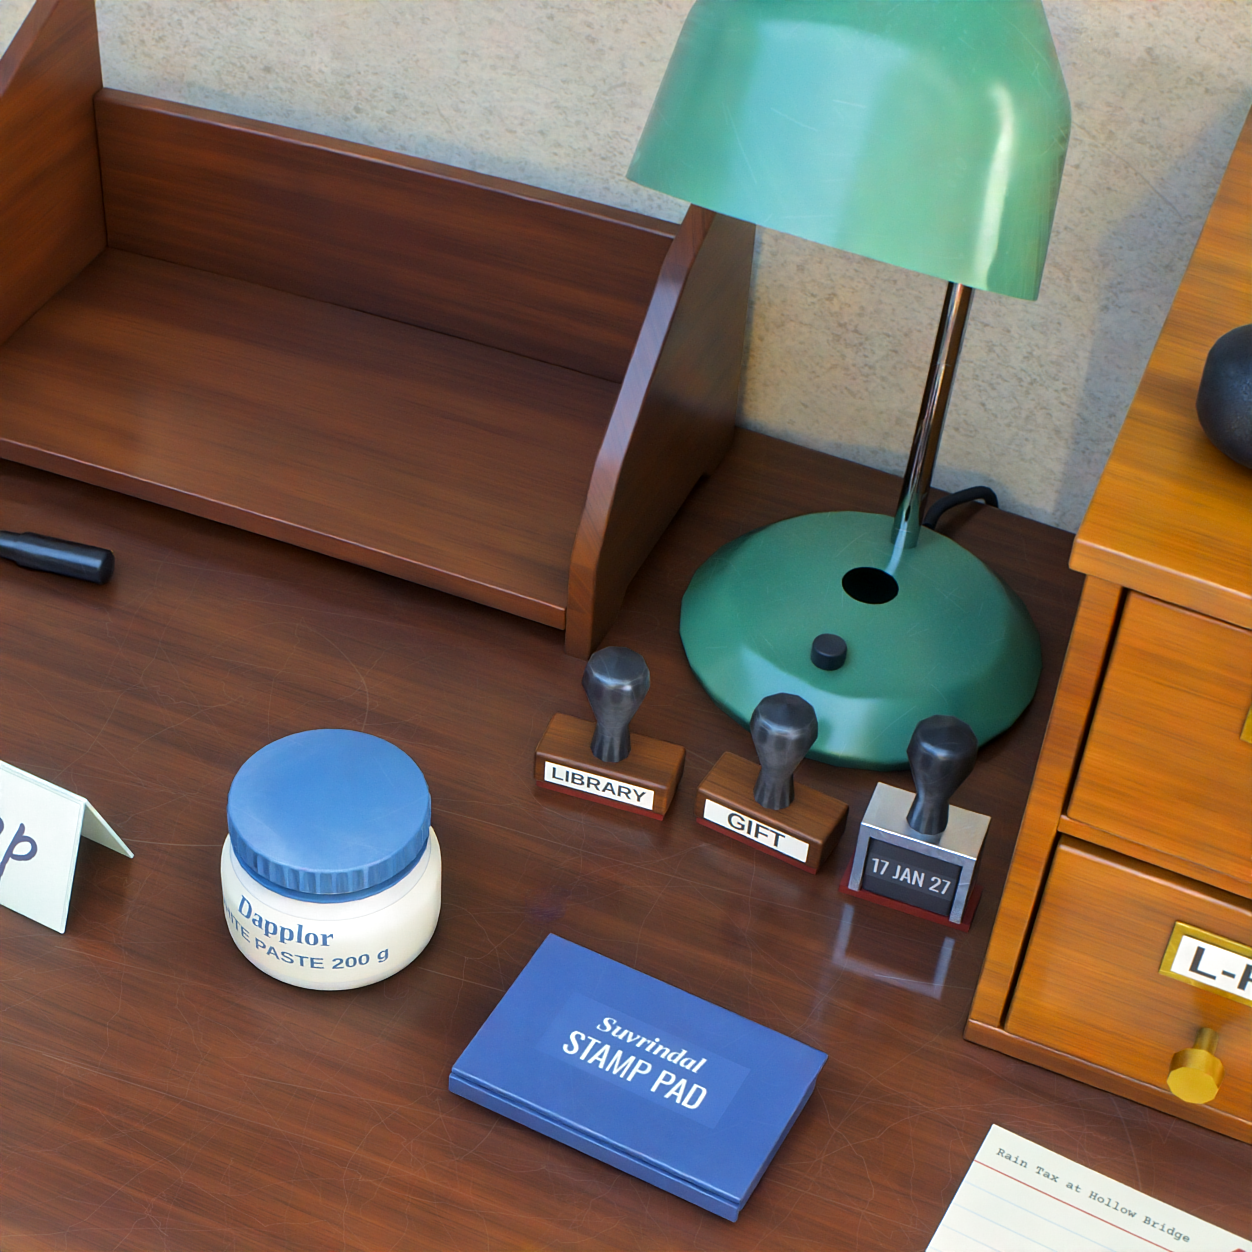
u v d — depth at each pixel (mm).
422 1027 867
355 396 1057
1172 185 899
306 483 1019
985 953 884
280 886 844
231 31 1058
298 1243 812
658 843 919
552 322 1052
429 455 1029
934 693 932
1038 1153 827
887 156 644
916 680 934
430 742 954
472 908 901
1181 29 845
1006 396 1016
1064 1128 834
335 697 971
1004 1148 828
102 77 1113
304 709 967
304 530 1002
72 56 1042
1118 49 865
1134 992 797
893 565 968
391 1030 866
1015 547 1026
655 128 690
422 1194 823
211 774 946
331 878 830
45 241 1087
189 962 887
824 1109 841
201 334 1089
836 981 876
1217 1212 811
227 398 1058
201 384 1065
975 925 892
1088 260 945
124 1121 844
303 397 1057
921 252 656
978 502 1046
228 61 1073
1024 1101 842
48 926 898
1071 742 732
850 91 640
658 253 996
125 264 1128
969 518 1038
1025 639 963
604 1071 831
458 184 1017
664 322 915
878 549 977
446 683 975
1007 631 954
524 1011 848
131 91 1112
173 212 1103
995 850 915
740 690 950
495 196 1013
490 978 880
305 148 1039
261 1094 850
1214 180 888
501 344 1075
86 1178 830
